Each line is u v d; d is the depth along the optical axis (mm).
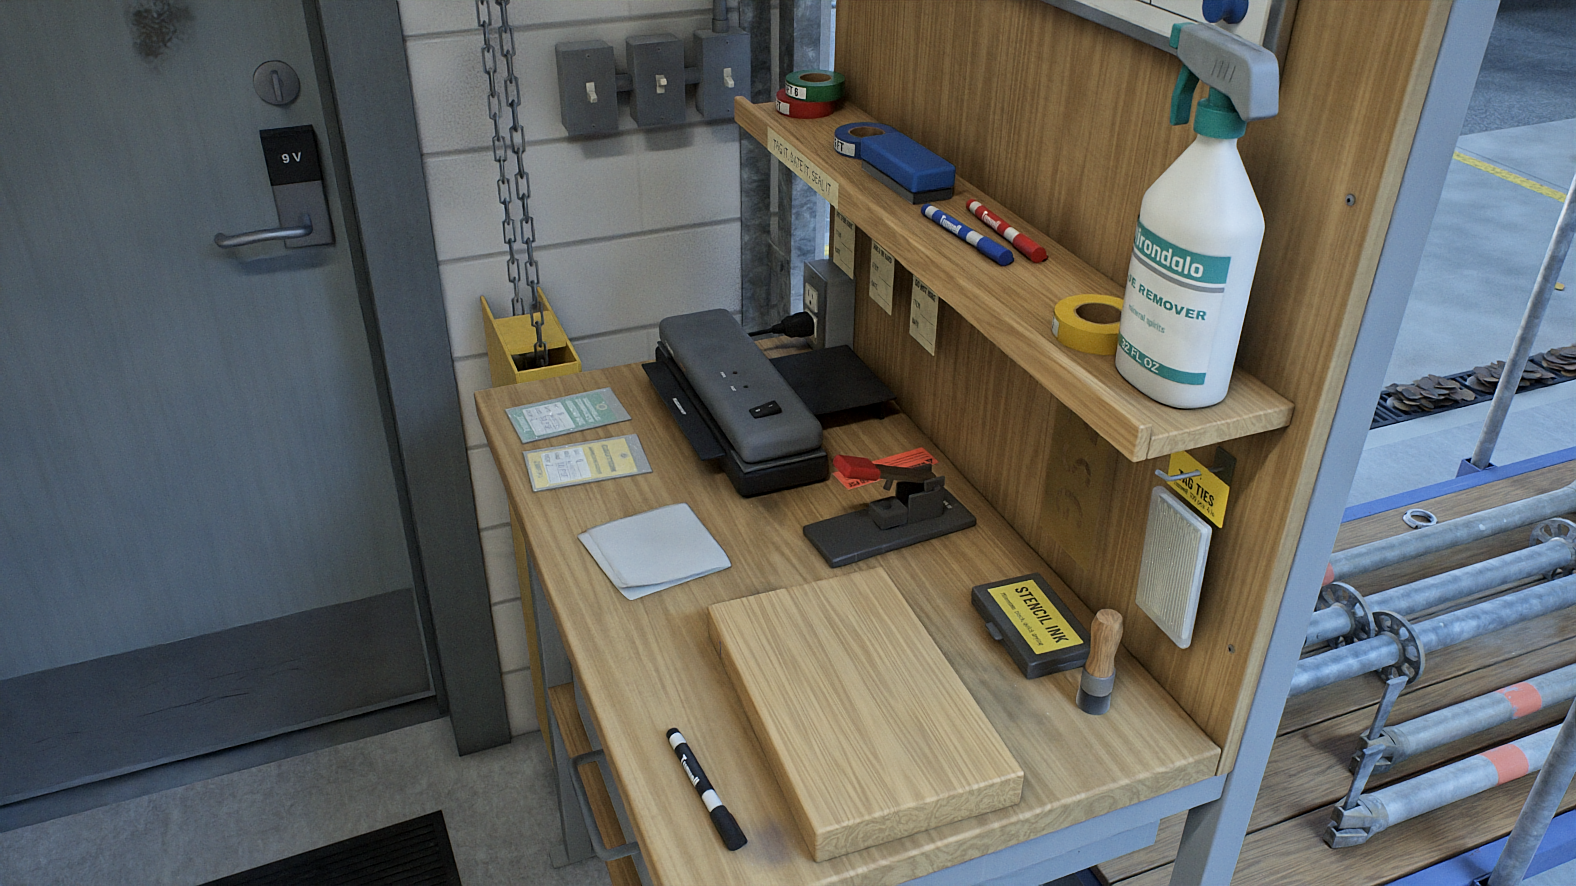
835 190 1283
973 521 1357
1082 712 1123
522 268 1850
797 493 1415
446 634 2121
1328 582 2196
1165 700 1137
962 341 1391
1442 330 3751
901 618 1173
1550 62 6289
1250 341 953
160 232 1780
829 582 1218
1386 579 2249
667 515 1365
